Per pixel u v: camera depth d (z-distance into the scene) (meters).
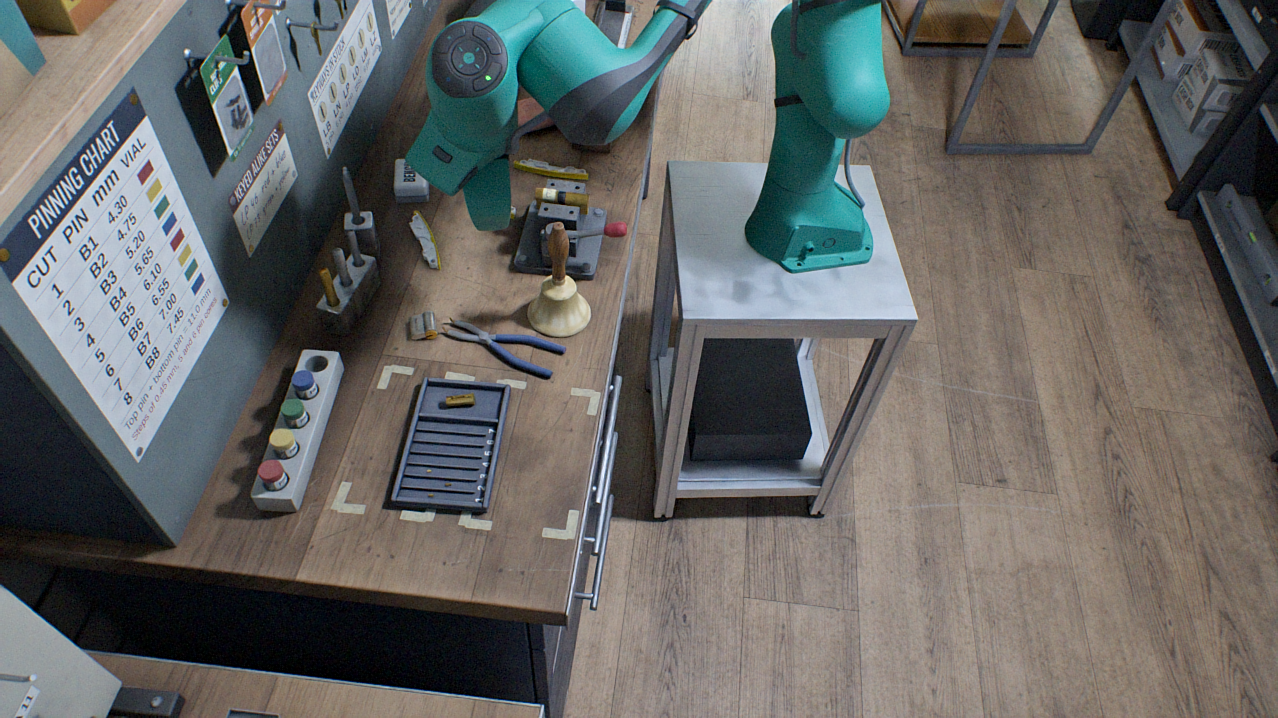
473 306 1.153
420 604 0.925
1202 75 2.814
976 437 2.162
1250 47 2.464
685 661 1.757
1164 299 2.521
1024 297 2.476
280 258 1.071
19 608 0.629
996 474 2.099
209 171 0.888
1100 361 2.352
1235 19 2.551
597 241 1.230
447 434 1.023
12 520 0.900
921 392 2.234
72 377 0.720
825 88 1.198
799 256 1.491
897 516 2.005
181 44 0.813
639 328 2.282
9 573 0.947
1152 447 2.190
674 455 1.738
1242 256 2.482
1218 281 2.565
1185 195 2.721
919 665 1.794
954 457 2.119
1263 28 2.481
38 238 0.661
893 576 1.912
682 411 1.610
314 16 1.081
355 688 0.806
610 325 1.154
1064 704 1.771
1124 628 1.884
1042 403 2.246
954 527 2.000
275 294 1.070
